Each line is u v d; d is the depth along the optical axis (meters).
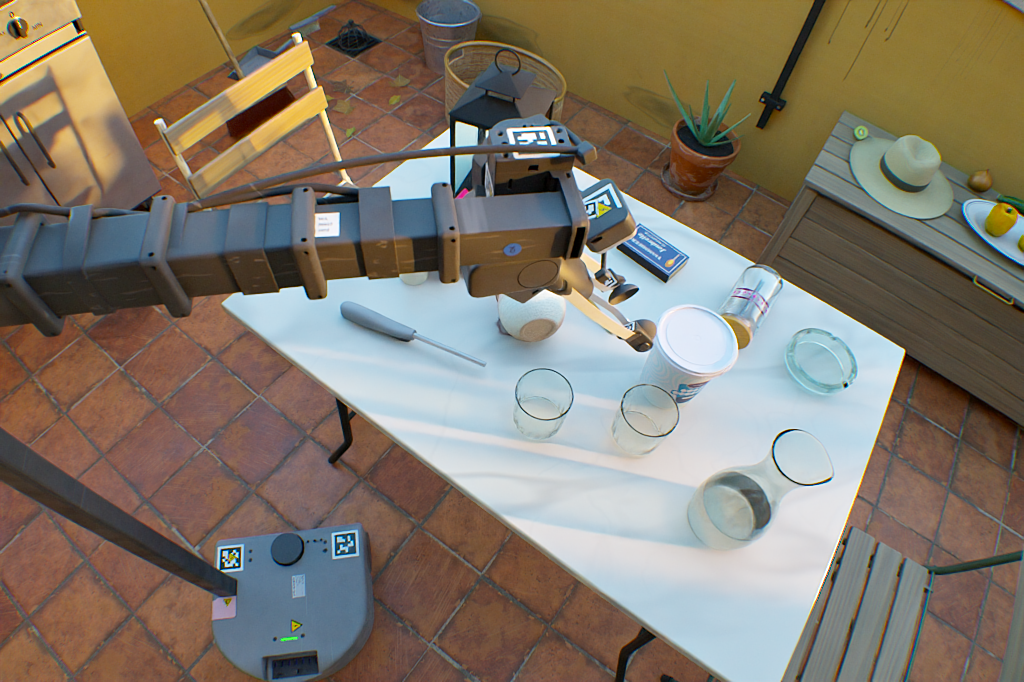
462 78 2.415
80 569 1.354
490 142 0.375
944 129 1.752
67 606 1.302
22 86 1.368
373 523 1.489
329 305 0.956
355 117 2.383
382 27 2.790
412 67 2.610
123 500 1.462
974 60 1.561
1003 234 1.546
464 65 2.368
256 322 0.928
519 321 0.871
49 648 1.245
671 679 1.301
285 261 0.333
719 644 0.713
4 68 1.301
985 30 1.486
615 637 1.379
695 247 1.090
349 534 1.315
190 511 1.465
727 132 2.052
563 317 0.897
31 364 1.653
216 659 1.280
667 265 1.030
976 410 1.812
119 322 1.760
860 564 1.060
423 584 1.417
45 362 1.661
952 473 1.680
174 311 0.339
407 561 1.444
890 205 1.604
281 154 2.229
